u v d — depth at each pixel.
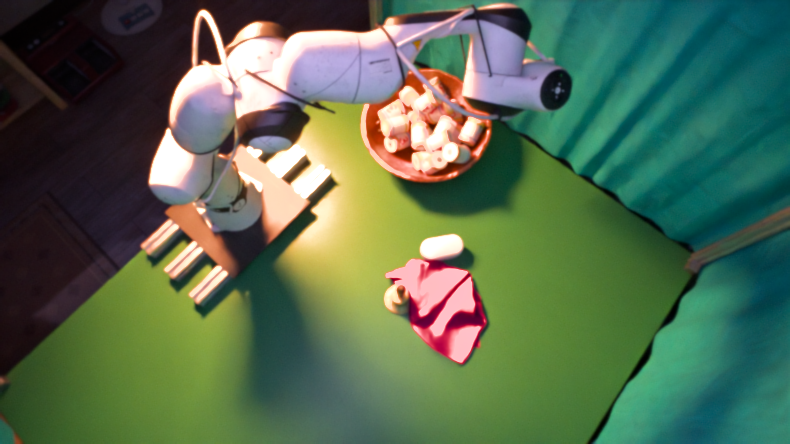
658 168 1.164
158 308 1.239
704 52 0.871
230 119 0.786
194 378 1.171
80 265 2.004
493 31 0.751
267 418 1.135
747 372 0.788
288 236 1.316
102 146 2.238
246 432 1.123
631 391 1.115
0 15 2.319
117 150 2.230
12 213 2.105
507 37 0.753
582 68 1.102
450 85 1.394
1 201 2.128
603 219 1.333
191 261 1.248
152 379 1.170
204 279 1.228
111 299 1.248
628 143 1.174
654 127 1.077
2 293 1.957
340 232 1.320
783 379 0.696
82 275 1.987
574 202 1.354
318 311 1.235
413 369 1.178
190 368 1.180
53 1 2.470
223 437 1.119
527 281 1.265
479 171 1.394
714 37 0.838
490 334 1.211
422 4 1.323
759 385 0.734
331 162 1.406
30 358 1.189
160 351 1.196
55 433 1.121
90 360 1.187
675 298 1.245
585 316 1.228
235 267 1.234
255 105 0.710
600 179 1.348
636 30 0.928
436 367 1.180
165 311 1.235
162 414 1.138
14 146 2.241
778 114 0.855
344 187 1.374
